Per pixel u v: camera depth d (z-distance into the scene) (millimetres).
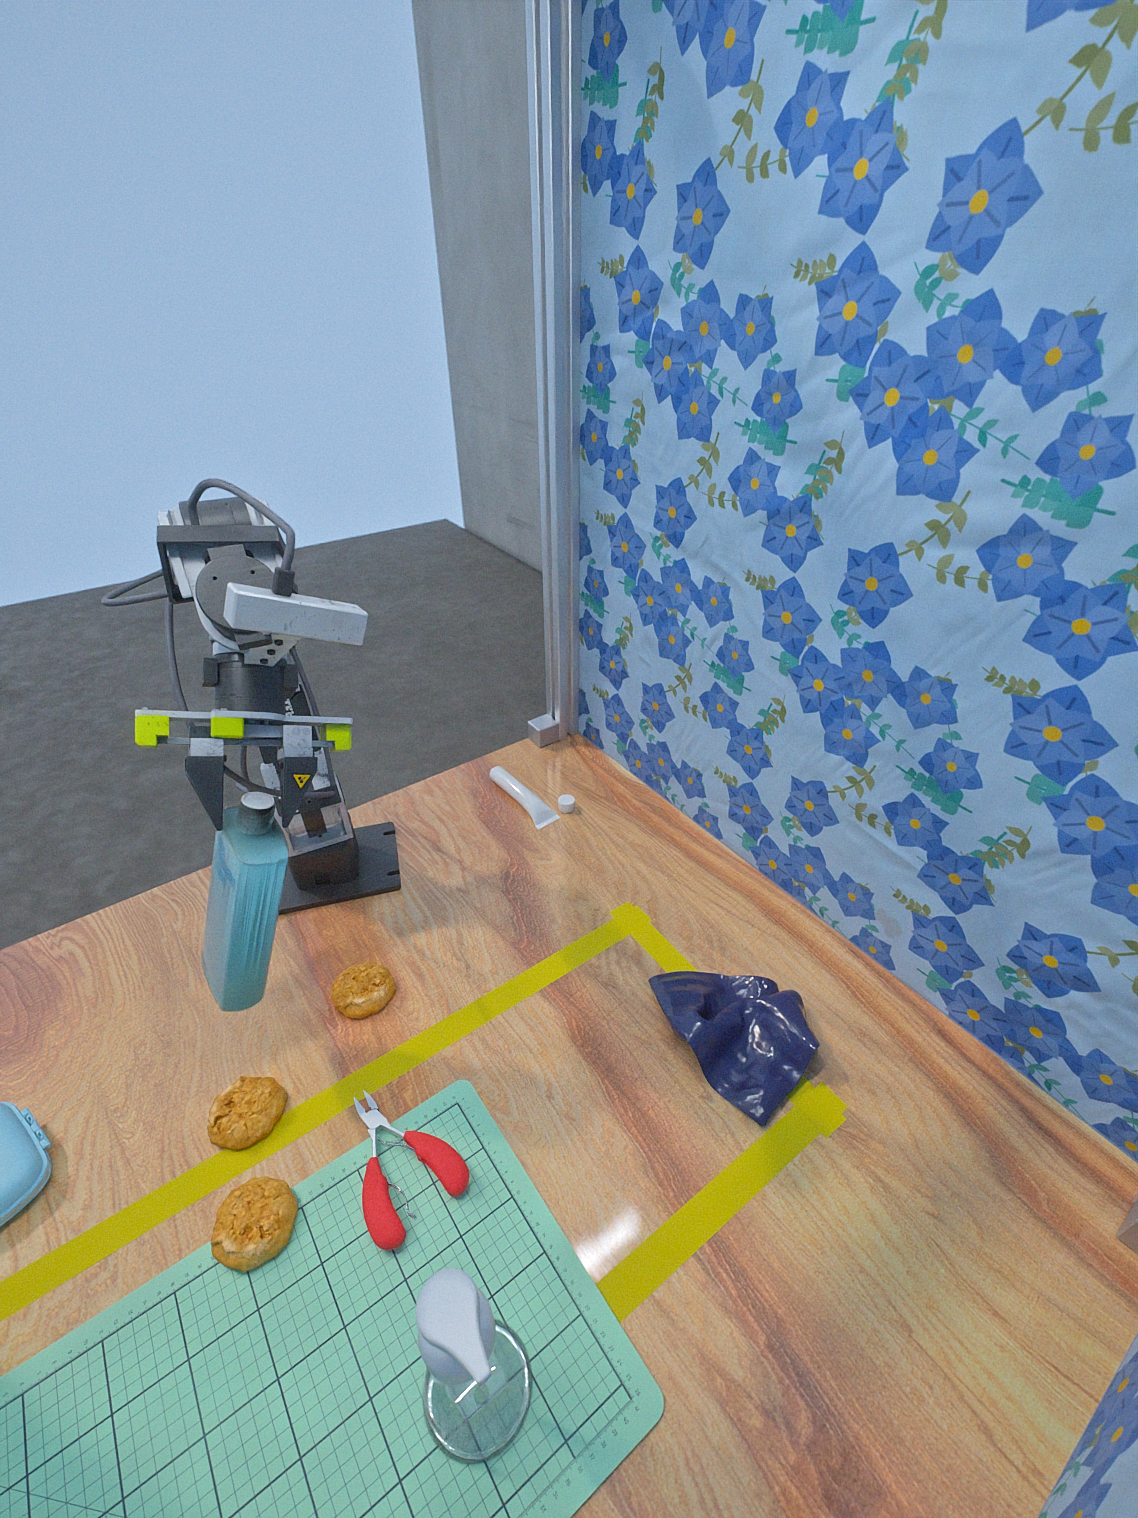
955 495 526
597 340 779
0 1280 534
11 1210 558
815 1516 435
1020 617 519
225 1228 543
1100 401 434
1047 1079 648
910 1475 449
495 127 2797
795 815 797
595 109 667
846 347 553
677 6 564
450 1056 684
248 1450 456
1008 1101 648
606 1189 587
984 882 627
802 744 747
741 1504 439
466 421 3845
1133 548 448
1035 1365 494
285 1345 500
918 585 576
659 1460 455
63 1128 627
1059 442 460
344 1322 511
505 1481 444
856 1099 650
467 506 4206
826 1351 500
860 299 530
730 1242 555
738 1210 574
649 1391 480
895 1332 509
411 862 903
